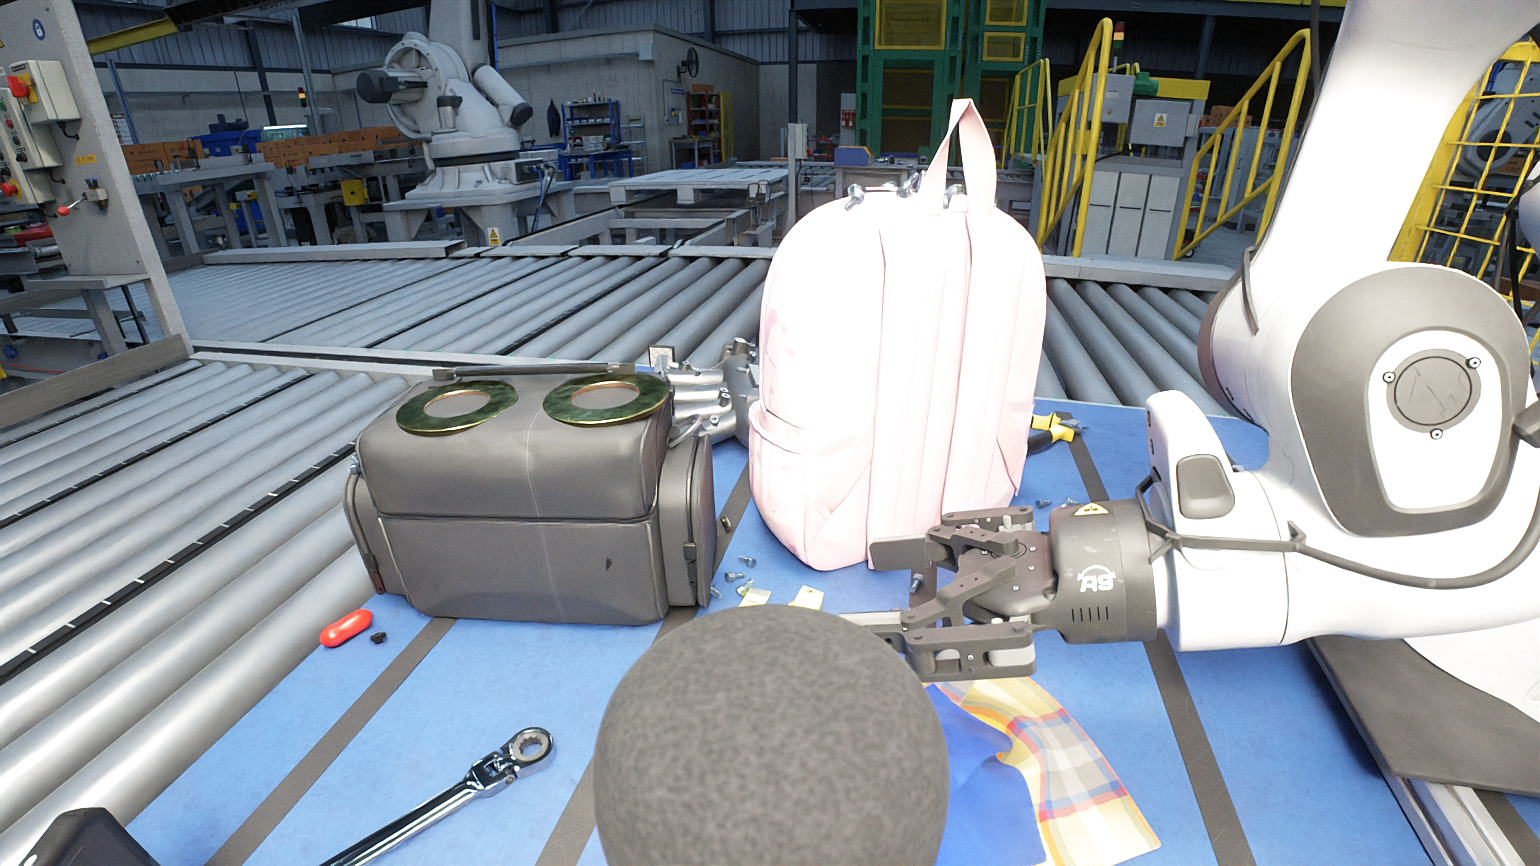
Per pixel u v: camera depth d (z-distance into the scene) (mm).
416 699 446
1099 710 424
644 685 147
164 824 341
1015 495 689
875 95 12858
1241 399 294
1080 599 288
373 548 504
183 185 3515
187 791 363
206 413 1313
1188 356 1557
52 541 860
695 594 514
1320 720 395
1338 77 262
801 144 4164
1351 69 255
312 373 1548
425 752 404
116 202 1521
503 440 445
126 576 792
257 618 765
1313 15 315
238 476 1066
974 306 485
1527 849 296
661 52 12698
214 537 886
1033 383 569
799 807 118
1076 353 1532
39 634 684
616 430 446
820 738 129
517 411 470
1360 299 210
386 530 482
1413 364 197
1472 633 367
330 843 340
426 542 479
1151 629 280
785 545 581
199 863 321
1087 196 2391
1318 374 219
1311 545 239
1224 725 401
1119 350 1552
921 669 296
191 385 1478
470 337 1739
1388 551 223
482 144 4111
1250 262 323
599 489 451
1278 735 389
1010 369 543
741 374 833
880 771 125
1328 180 280
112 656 676
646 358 1523
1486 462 191
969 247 478
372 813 360
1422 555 216
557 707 444
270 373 1571
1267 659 451
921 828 126
